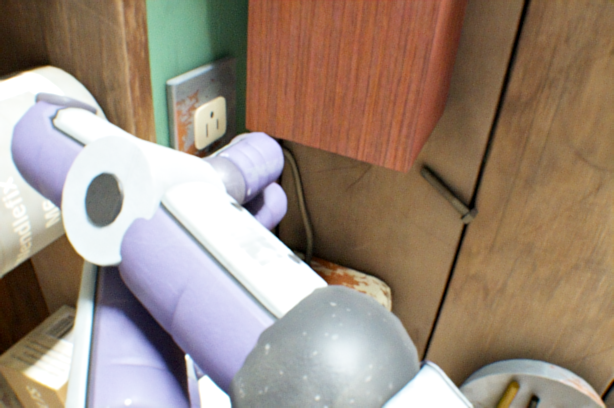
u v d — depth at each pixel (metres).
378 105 0.230
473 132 0.320
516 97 0.297
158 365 0.066
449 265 0.379
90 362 0.064
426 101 0.235
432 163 0.343
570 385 0.350
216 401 0.292
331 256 0.424
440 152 0.337
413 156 0.245
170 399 0.063
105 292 0.074
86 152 0.066
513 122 0.306
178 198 0.062
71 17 0.226
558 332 0.366
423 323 0.418
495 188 0.332
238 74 0.350
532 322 0.371
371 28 0.213
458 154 0.332
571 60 0.273
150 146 0.066
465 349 0.413
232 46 0.331
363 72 0.225
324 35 0.224
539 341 0.377
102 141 0.065
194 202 0.062
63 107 0.077
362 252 0.408
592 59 0.268
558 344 0.371
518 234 0.341
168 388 0.064
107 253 0.063
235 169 0.116
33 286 0.494
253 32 0.238
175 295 0.058
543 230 0.332
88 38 0.228
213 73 0.308
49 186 0.071
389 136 0.236
